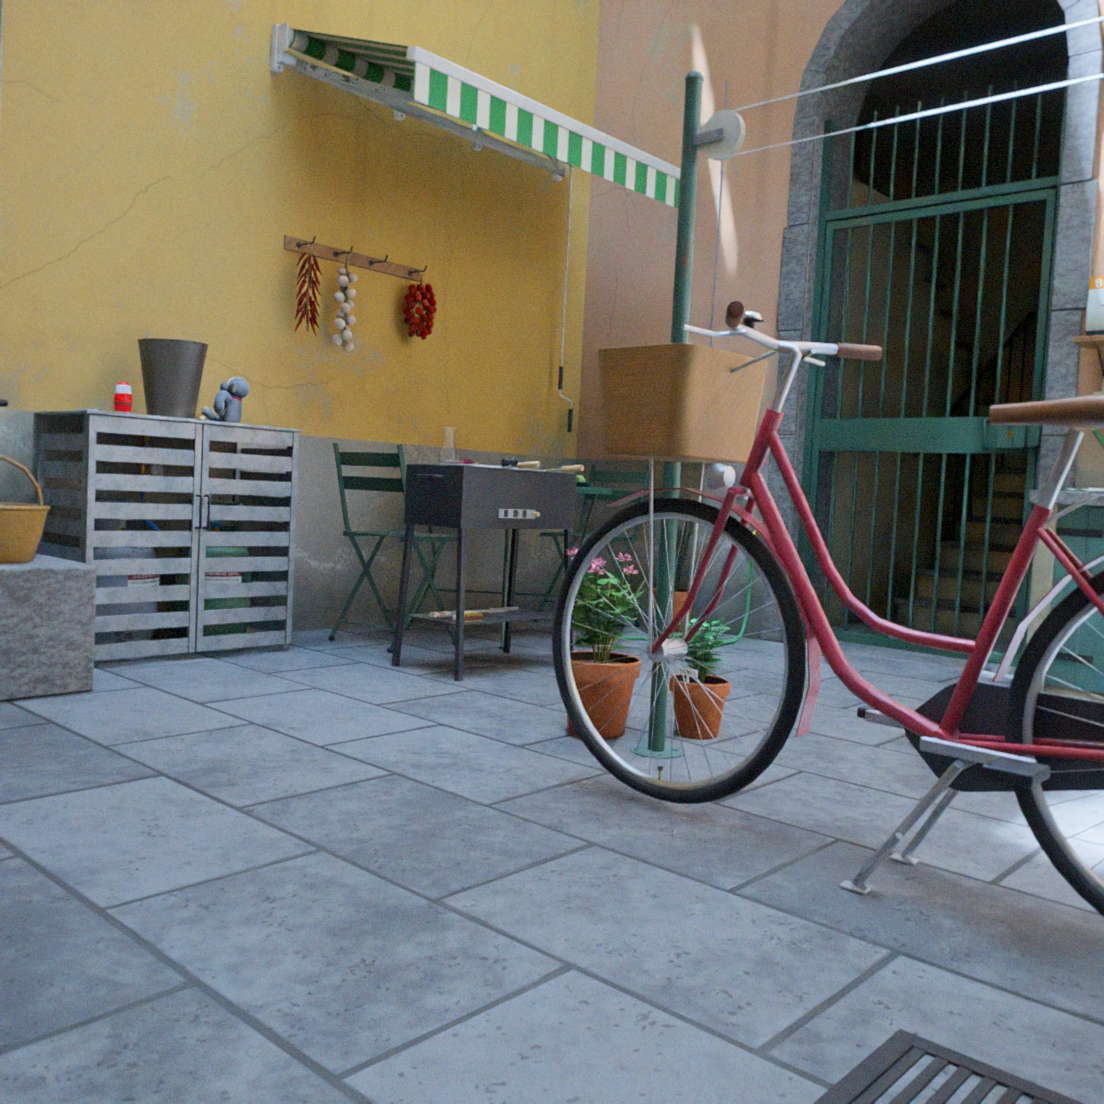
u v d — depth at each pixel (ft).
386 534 14.260
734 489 6.942
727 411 7.186
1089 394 13.653
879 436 15.894
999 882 6.408
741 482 7.027
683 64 18.074
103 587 12.039
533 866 6.275
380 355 16.132
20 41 11.931
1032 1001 4.863
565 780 8.144
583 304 19.638
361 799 7.407
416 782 7.900
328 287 15.322
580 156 14.748
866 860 6.047
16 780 7.425
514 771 8.330
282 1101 3.777
